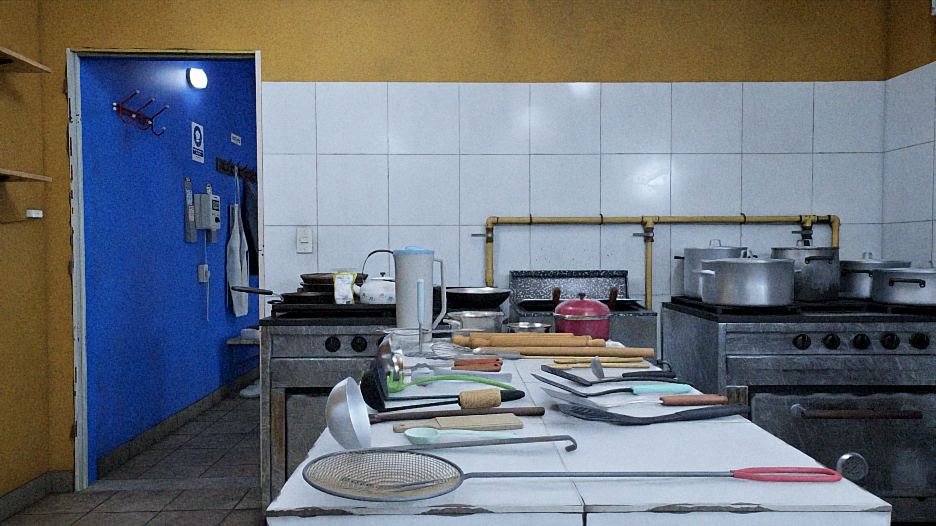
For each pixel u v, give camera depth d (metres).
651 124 3.156
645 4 3.145
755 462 0.889
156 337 3.939
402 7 3.121
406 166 3.136
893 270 2.588
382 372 1.281
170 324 4.129
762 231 3.182
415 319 2.008
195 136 4.532
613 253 3.169
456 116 3.134
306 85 3.116
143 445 3.757
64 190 3.111
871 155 3.183
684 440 0.988
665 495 0.770
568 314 1.976
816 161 3.178
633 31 3.147
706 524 0.745
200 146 4.618
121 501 3.017
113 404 3.455
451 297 2.608
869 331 2.501
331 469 0.862
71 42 3.093
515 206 3.153
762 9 3.158
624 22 3.145
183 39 3.103
